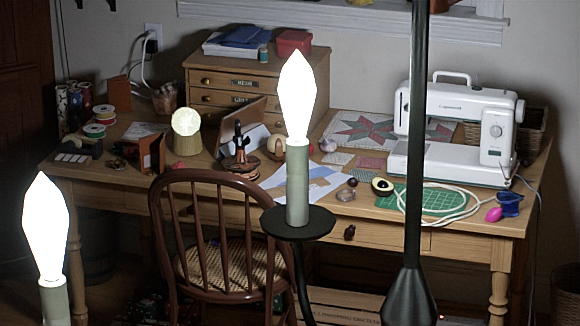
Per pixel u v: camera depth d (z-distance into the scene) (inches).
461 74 153.15
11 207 190.09
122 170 159.08
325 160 161.37
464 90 151.92
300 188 44.61
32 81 183.69
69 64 189.51
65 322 35.76
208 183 155.48
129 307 182.26
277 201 151.00
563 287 175.17
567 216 174.97
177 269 160.49
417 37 32.17
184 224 194.89
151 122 173.26
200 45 181.50
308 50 170.69
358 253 182.73
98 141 162.12
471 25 167.15
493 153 151.25
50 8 186.52
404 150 156.83
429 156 155.26
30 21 179.97
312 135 168.77
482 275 182.12
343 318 174.27
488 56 168.98
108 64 187.43
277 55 170.75
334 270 185.07
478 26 166.91
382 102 176.54
